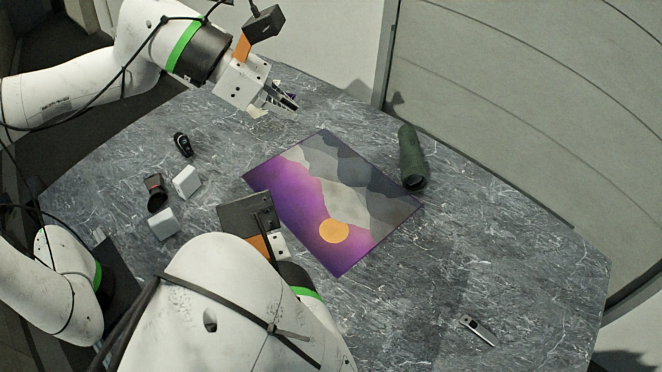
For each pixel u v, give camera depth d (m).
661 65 0.533
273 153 1.073
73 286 0.429
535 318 0.700
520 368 0.612
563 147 1.073
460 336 0.687
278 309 0.183
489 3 0.943
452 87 1.322
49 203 0.886
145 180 0.894
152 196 0.879
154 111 1.230
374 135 1.148
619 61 0.680
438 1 1.084
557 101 0.983
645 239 0.889
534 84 1.021
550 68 0.930
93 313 0.454
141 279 0.751
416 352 0.666
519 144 1.235
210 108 1.236
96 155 1.054
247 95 0.462
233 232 0.347
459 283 0.784
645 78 0.619
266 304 0.177
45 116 0.360
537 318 0.699
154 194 0.879
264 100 0.468
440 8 1.108
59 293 0.371
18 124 0.311
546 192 1.251
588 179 1.043
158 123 1.176
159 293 0.165
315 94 1.305
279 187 0.976
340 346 0.254
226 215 0.347
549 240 0.866
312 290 0.347
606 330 1.106
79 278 0.486
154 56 0.393
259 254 0.204
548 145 1.125
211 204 0.928
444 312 0.732
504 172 1.378
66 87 0.367
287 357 0.180
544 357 0.620
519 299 0.742
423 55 1.313
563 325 0.673
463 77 1.242
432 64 1.311
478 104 1.278
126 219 0.873
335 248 0.848
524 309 0.721
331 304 0.748
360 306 0.746
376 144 1.117
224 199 0.942
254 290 0.176
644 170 0.786
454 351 0.662
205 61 0.407
